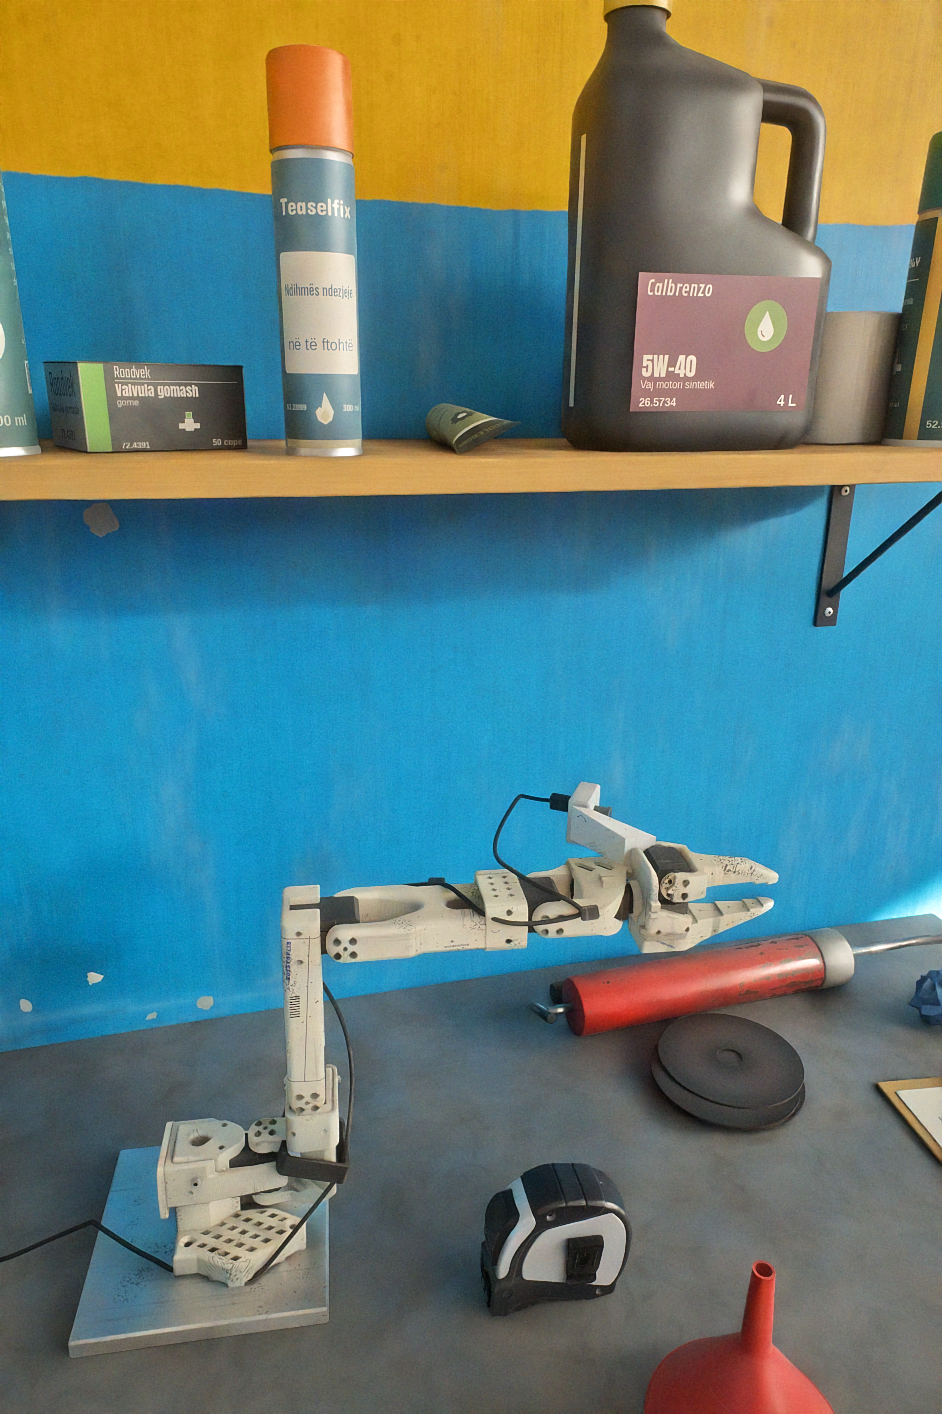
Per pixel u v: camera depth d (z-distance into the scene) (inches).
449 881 38.37
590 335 26.82
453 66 29.72
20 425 23.51
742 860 26.58
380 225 30.50
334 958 24.44
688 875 25.41
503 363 32.76
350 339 24.51
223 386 26.21
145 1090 33.52
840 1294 26.50
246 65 28.36
